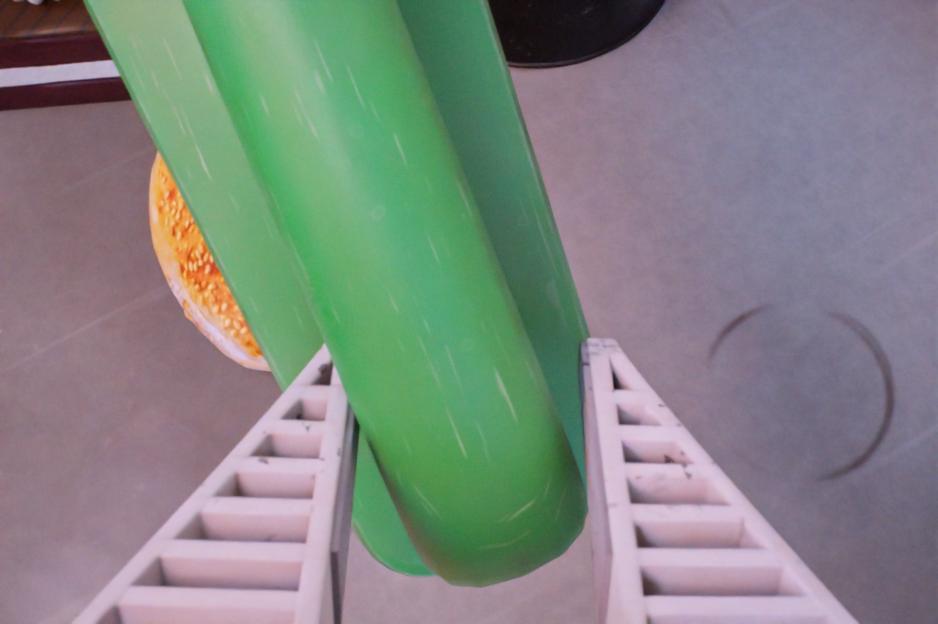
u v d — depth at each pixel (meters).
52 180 0.469
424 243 0.195
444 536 0.206
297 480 0.194
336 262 0.195
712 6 0.501
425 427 0.200
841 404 0.441
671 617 0.170
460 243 0.197
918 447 0.436
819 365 0.446
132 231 0.462
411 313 0.196
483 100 0.240
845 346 0.449
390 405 0.199
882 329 0.452
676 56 0.492
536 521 0.207
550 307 0.247
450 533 0.205
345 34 0.189
